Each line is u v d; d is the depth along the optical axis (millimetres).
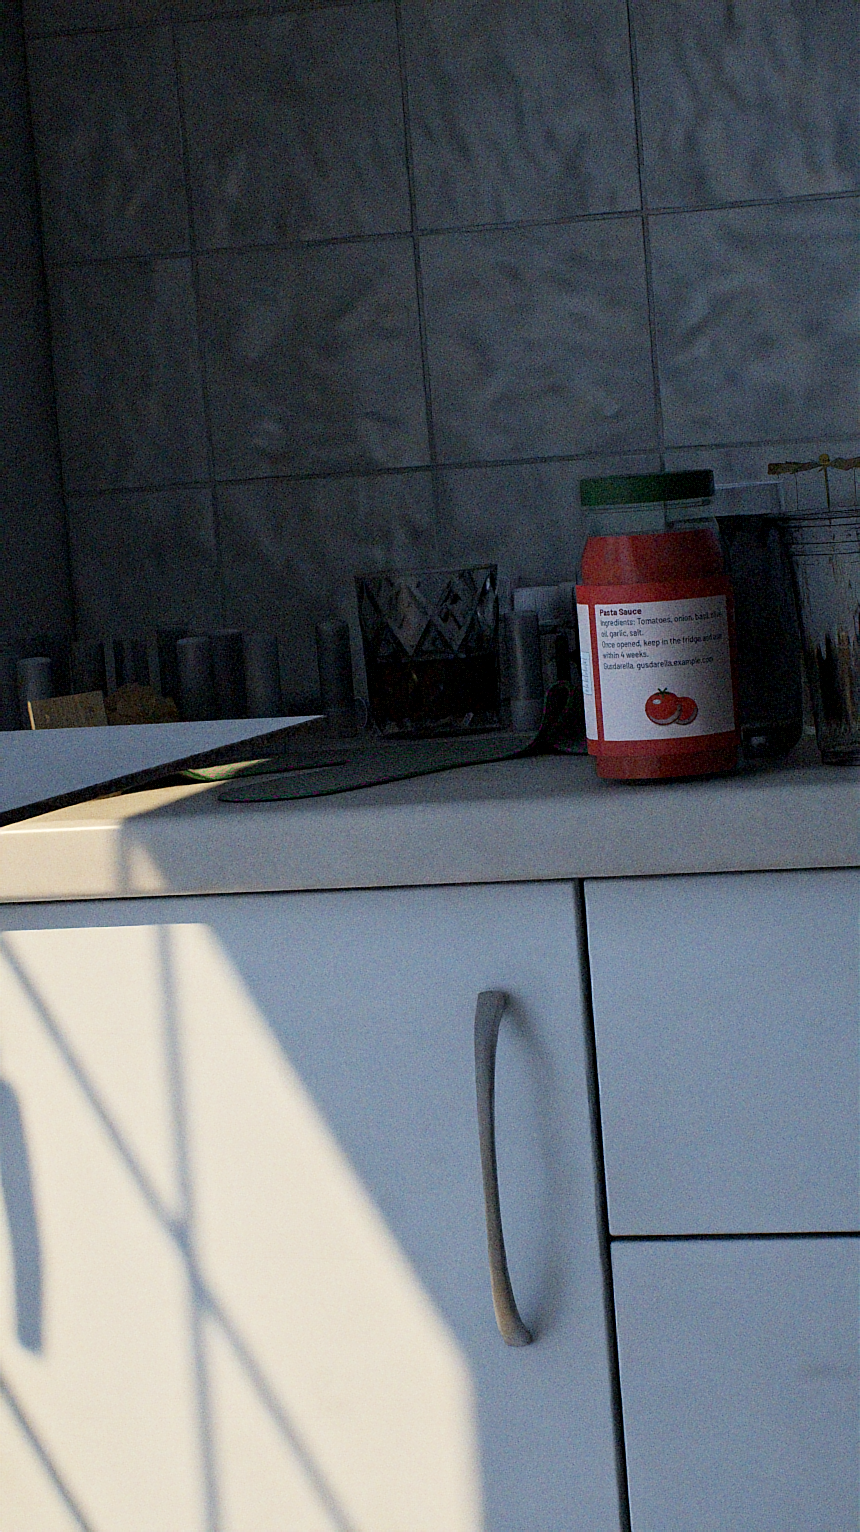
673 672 1770
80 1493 1893
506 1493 1834
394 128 2355
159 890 1823
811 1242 1779
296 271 2383
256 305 2392
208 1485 1874
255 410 2401
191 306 2403
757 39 2290
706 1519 1809
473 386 2362
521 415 2356
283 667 2417
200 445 2413
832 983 1761
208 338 2403
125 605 2439
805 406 2309
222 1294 1860
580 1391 1818
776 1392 1792
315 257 2379
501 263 2348
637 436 2339
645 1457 1813
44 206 2421
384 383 2377
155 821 1820
